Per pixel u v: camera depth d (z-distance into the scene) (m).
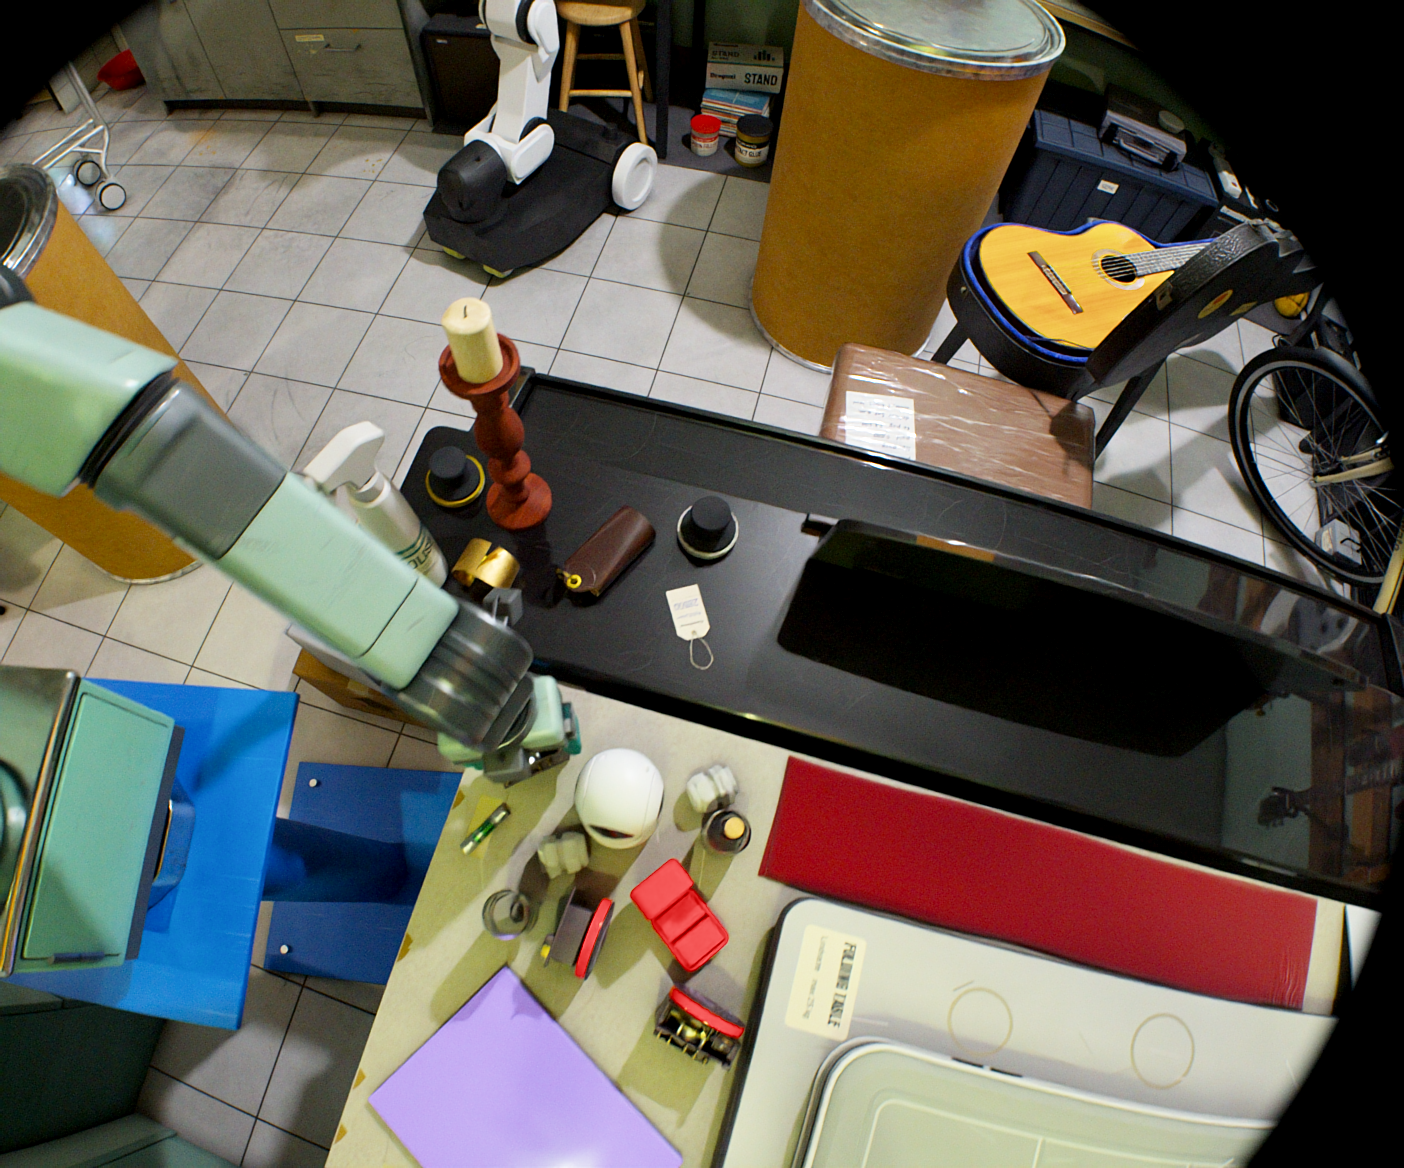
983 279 1.368
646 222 2.221
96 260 1.284
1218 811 0.667
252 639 1.788
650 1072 0.605
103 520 1.565
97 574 1.872
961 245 1.606
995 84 1.177
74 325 0.304
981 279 1.375
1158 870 0.636
